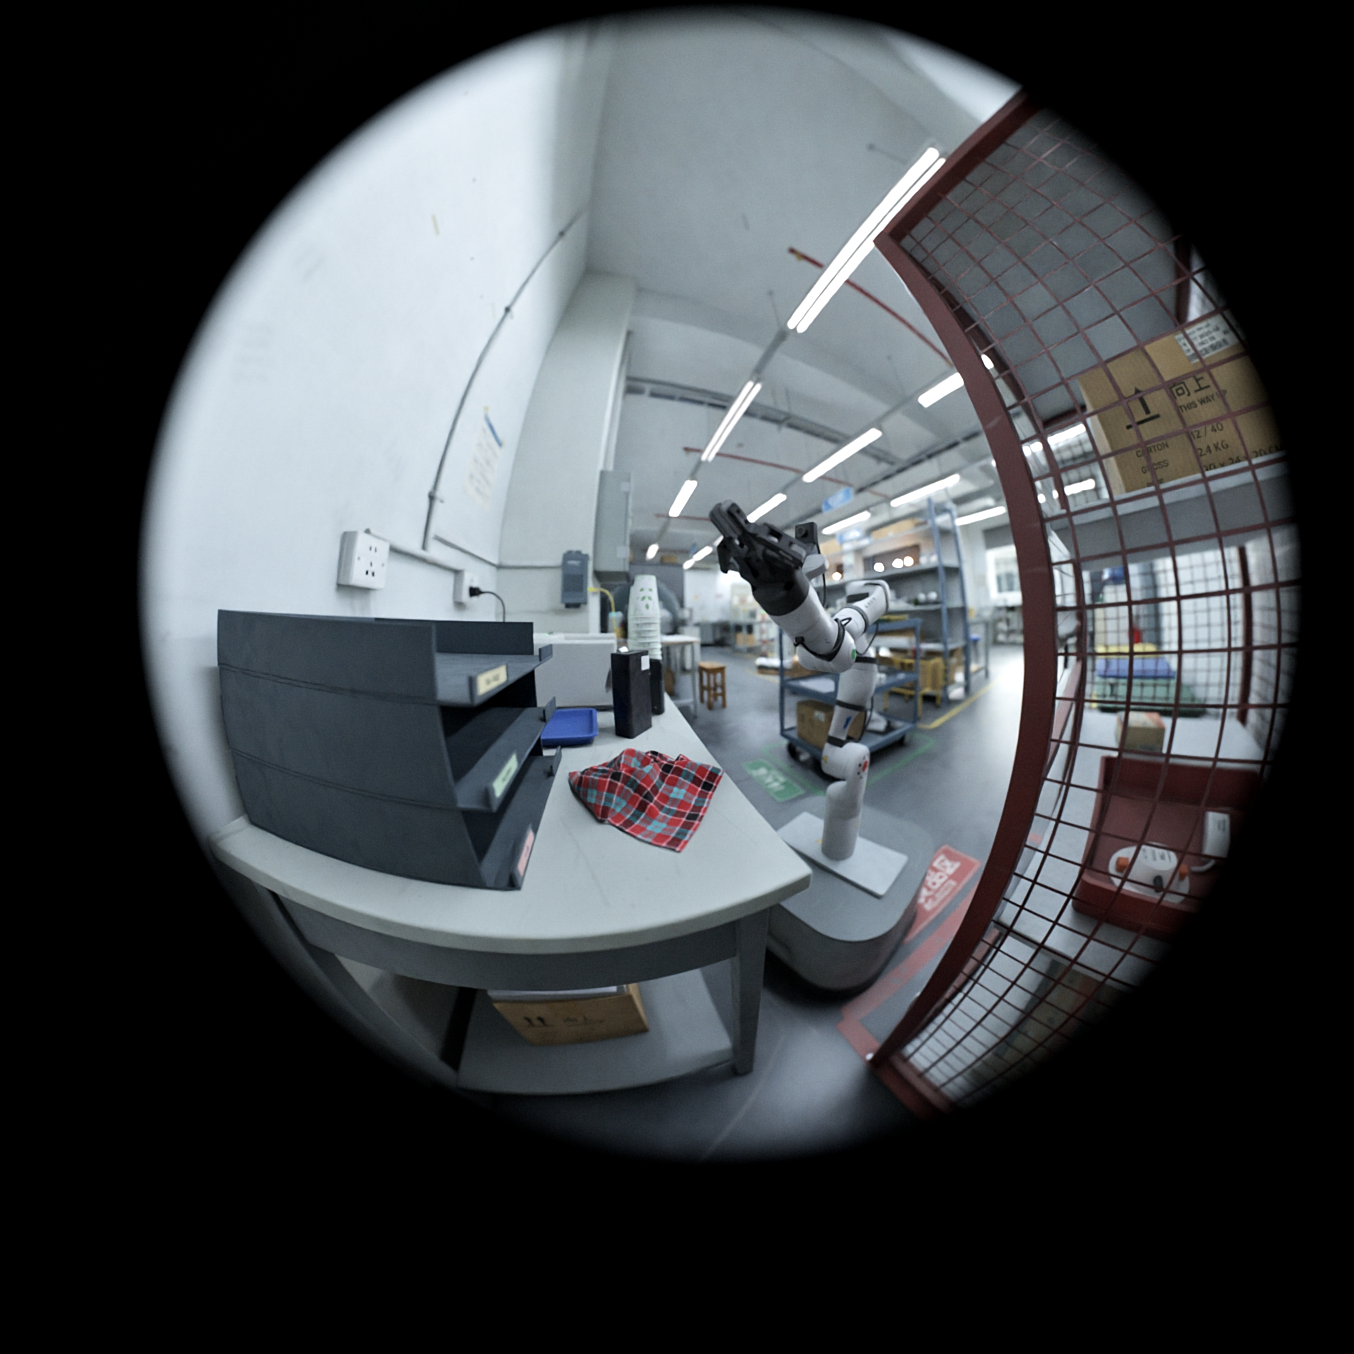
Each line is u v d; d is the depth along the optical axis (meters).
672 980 0.260
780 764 1.546
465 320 0.382
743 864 0.179
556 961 0.098
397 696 0.115
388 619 0.277
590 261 1.077
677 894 0.145
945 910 0.382
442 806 0.113
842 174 0.545
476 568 0.725
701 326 1.490
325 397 0.131
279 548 0.110
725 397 2.049
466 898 0.093
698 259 1.175
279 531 0.107
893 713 2.121
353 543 0.229
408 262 0.147
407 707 0.117
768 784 1.331
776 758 1.630
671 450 3.631
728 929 0.155
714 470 4.257
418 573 0.434
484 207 0.209
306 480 0.138
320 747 0.075
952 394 2.160
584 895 0.132
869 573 3.032
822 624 0.392
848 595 0.693
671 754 0.404
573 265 0.921
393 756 0.105
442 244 0.187
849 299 1.406
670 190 0.701
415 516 0.409
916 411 2.406
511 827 0.185
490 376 0.601
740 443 3.526
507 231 0.335
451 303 0.307
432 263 0.196
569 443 1.035
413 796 0.105
